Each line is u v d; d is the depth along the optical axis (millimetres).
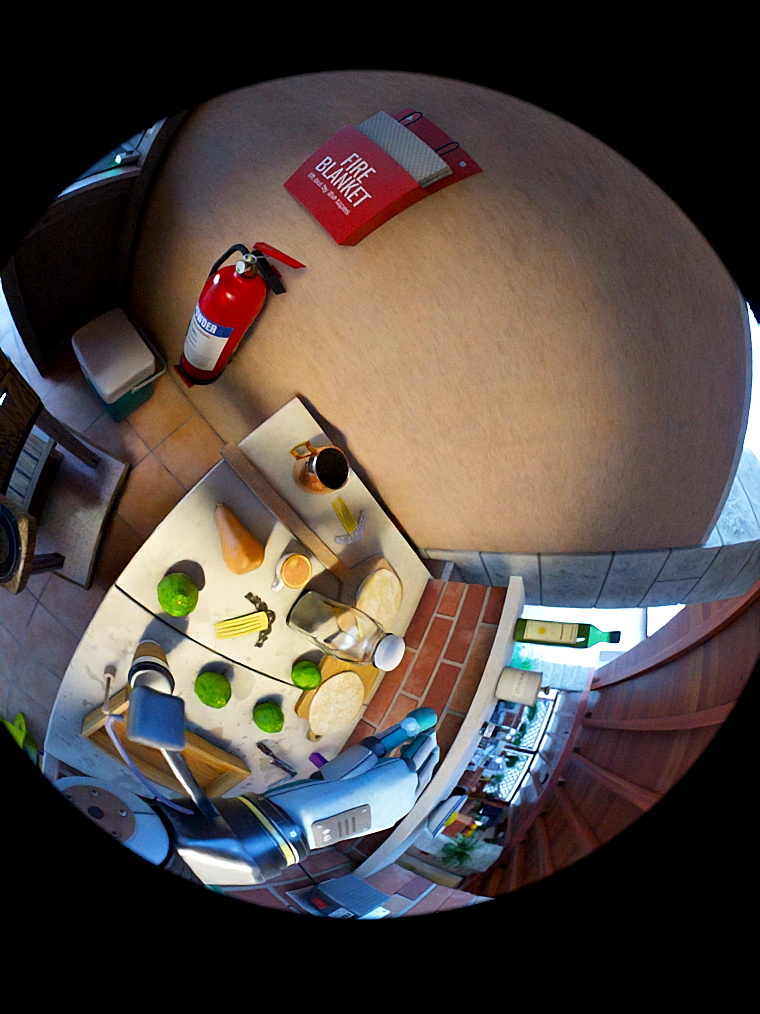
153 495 878
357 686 506
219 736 273
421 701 499
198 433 1049
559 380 322
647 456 285
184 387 949
